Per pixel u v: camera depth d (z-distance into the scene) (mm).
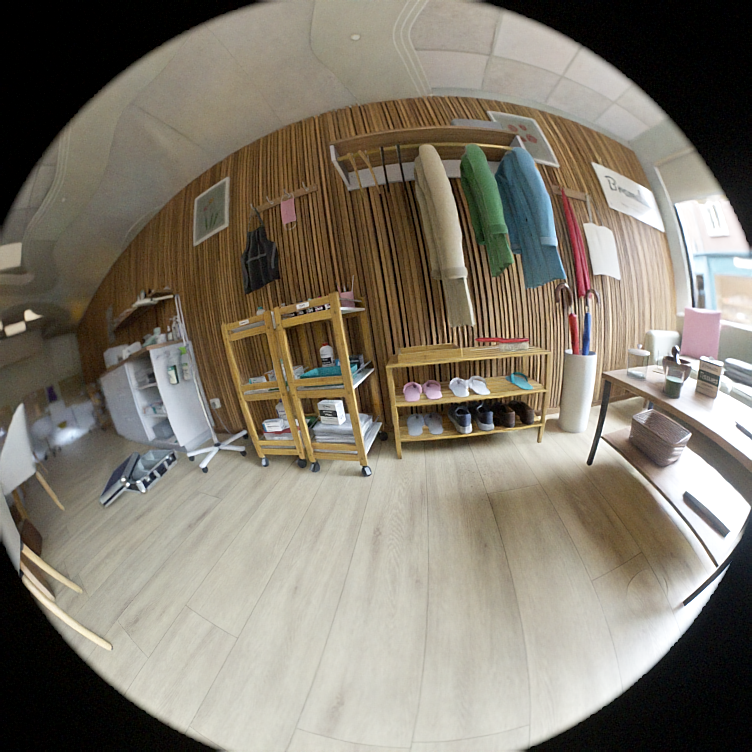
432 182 630
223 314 1431
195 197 1154
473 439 1194
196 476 1109
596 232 761
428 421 1247
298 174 1064
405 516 767
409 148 711
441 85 593
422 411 1385
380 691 166
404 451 1213
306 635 331
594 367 841
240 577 503
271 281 1248
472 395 1025
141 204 964
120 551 408
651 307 804
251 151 991
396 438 1115
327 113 843
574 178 699
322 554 629
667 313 744
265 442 1162
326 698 141
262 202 1136
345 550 642
